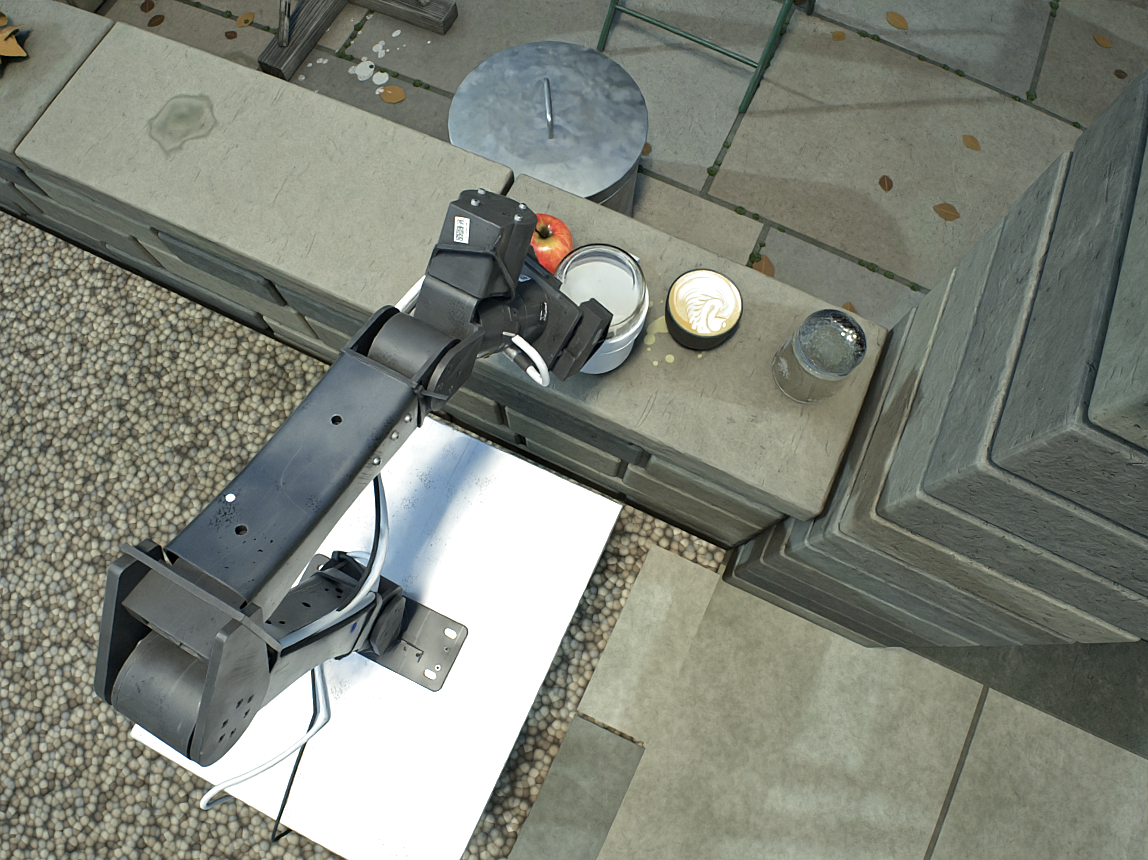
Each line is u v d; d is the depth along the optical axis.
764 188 1.584
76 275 1.423
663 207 1.571
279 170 0.954
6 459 1.322
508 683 0.789
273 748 0.770
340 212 0.936
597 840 1.148
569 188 1.233
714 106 1.642
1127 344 0.381
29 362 1.374
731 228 1.558
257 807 0.754
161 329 1.391
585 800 1.165
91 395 1.356
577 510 0.839
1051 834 1.239
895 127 1.631
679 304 0.840
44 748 1.187
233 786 0.759
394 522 0.835
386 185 0.947
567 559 0.825
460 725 0.778
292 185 0.947
